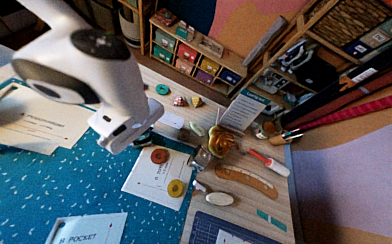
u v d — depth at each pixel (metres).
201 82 1.983
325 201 1.433
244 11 1.468
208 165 0.579
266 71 1.690
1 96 0.435
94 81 0.220
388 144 1.238
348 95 1.430
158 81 0.664
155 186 0.475
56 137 0.436
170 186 0.483
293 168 1.839
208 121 0.677
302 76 1.565
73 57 0.197
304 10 1.316
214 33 1.708
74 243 0.366
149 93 0.618
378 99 1.314
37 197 0.377
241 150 0.678
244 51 1.790
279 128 1.819
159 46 1.767
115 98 0.248
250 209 0.570
